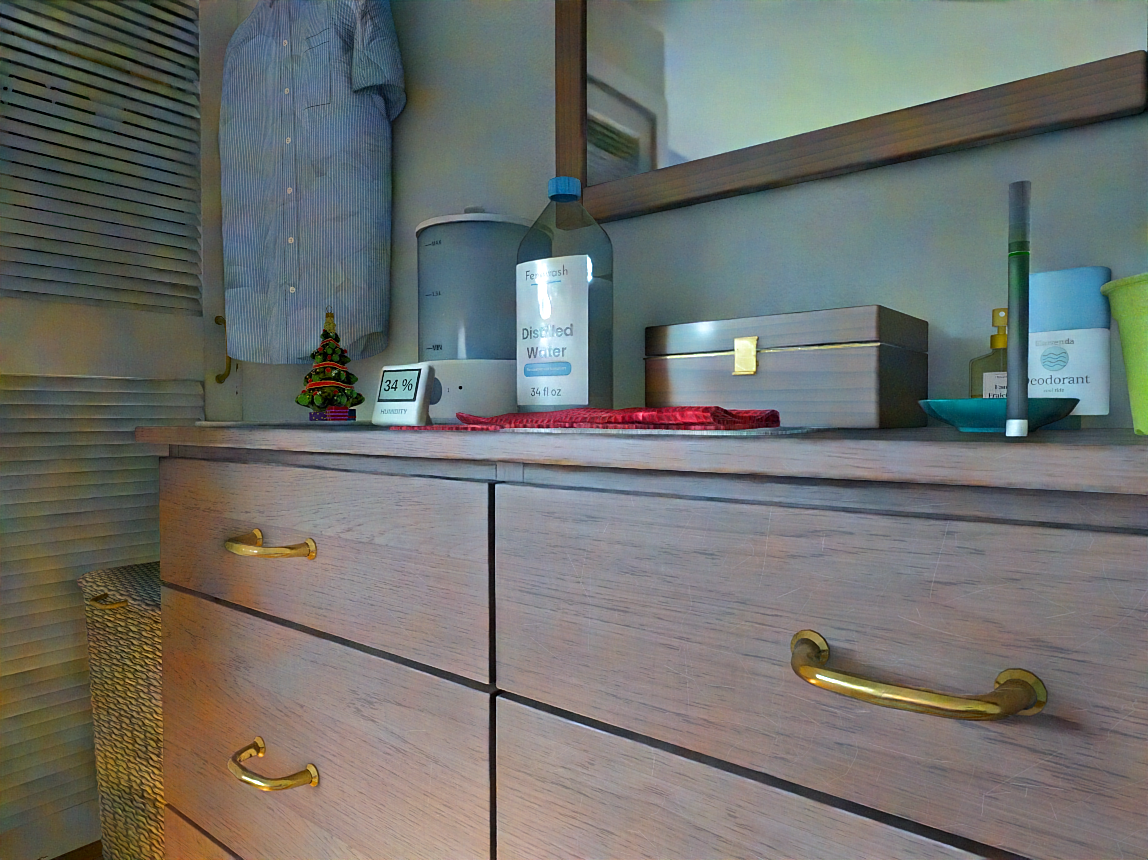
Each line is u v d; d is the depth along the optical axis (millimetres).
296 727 702
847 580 374
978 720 305
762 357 678
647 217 983
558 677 496
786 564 394
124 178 1480
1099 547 308
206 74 1592
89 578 1224
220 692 796
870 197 803
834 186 828
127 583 1175
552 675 499
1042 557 321
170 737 877
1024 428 395
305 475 684
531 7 1104
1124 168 665
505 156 1144
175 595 861
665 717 443
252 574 749
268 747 735
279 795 724
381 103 1199
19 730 1355
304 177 1272
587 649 480
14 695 1342
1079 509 328
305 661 690
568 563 488
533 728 511
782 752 397
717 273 920
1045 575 320
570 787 491
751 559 407
